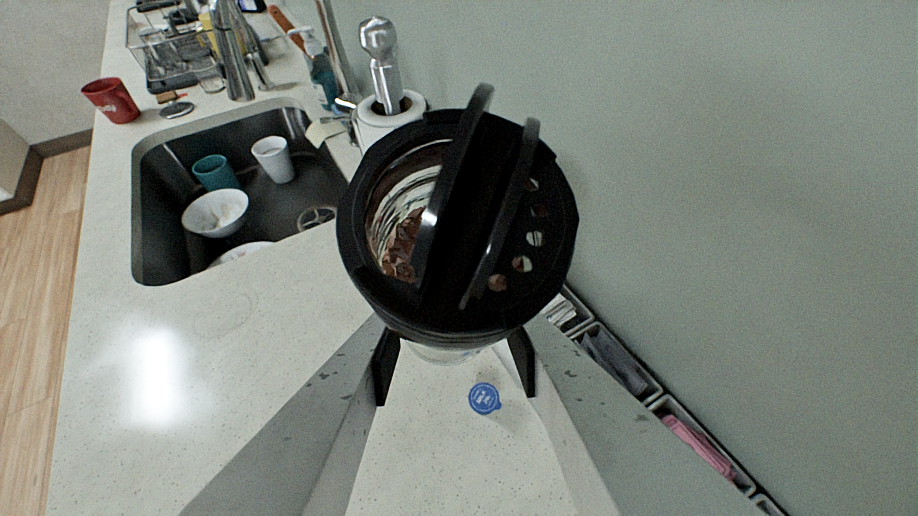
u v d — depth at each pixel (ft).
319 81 2.901
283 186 3.417
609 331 1.433
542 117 1.248
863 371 0.720
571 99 1.097
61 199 7.155
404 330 0.222
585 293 1.469
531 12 1.091
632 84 0.899
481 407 1.449
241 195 3.094
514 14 1.158
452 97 1.770
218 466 1.448
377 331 0.338
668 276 1.054
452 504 1.332
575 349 0.286
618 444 0.183
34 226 6.699
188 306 1.936
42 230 6.620
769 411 0.947
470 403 1.461
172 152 3.213
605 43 0.917
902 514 0.768
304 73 3.611
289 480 0.169
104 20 7.217
